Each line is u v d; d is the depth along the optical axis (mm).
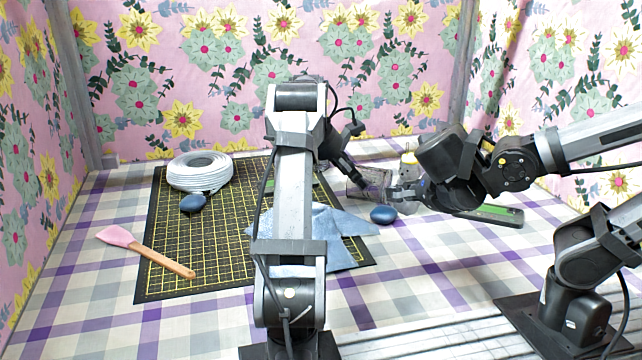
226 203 1132
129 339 740
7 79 853
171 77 1289
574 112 1063
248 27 1282
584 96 1030
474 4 1373
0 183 778
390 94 1471
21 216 843
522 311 717
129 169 1321
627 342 666
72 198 1143
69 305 813
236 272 888
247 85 1350
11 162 828
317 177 1259
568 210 1095
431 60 1455
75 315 790
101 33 1202
